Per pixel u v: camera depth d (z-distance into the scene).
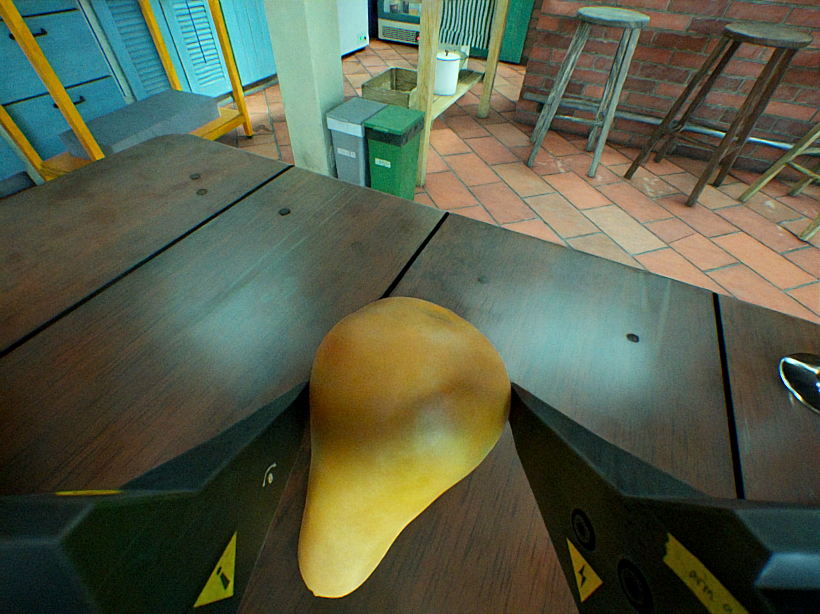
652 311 0.273
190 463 0.077
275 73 2.827
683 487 0.069
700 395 0.226
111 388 0.216
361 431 0.096
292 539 0.167
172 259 0.293
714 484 0.191
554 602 0.156
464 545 0.168
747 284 1.474
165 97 1.924
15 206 0.334
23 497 0.053
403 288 0.280
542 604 0.155
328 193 0.368
